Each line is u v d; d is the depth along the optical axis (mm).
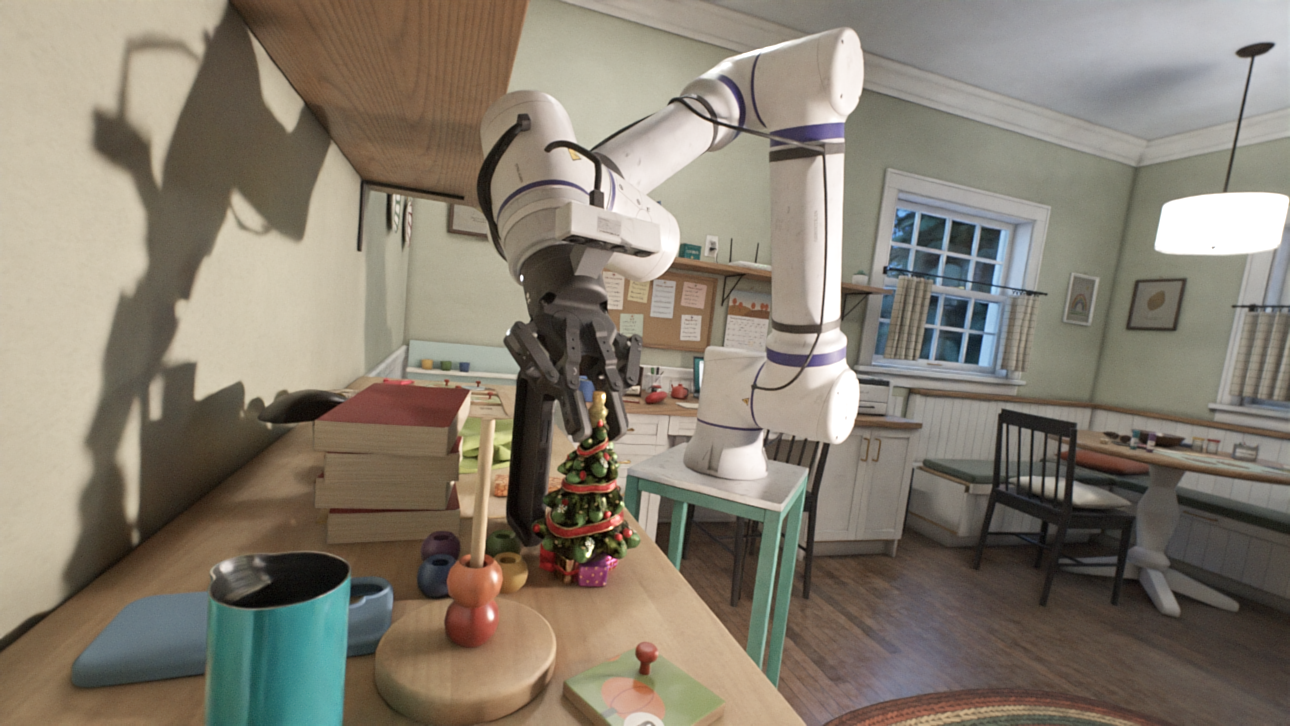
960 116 3397
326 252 971
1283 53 2637
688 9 2727
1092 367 4044
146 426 430
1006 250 3803
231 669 202
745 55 988
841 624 2185
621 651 355
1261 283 3253
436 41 549
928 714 1688
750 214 3054
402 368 2606
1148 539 2838
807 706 1672
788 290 1040
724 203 2999
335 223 1024
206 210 504
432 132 846
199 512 495
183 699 275
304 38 573
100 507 379
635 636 373
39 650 299
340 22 531
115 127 365
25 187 294
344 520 462
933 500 3320
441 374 2635
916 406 3501
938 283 3678
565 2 2620
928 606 2422
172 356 462
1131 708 1837
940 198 3416
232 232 565
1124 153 3826
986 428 3709
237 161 564
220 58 510
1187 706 1882
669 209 2909
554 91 2657
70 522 350
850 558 2874
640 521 2458
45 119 304
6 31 275
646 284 2909
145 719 261
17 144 287
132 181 388
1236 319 3343
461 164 1021
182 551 422
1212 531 3014
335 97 738
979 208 3535
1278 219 2510
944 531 3233
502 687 286
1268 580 2799
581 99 2700
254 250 629
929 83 3211
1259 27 2466
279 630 204
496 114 543
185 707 270
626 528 447
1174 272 3666
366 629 331
